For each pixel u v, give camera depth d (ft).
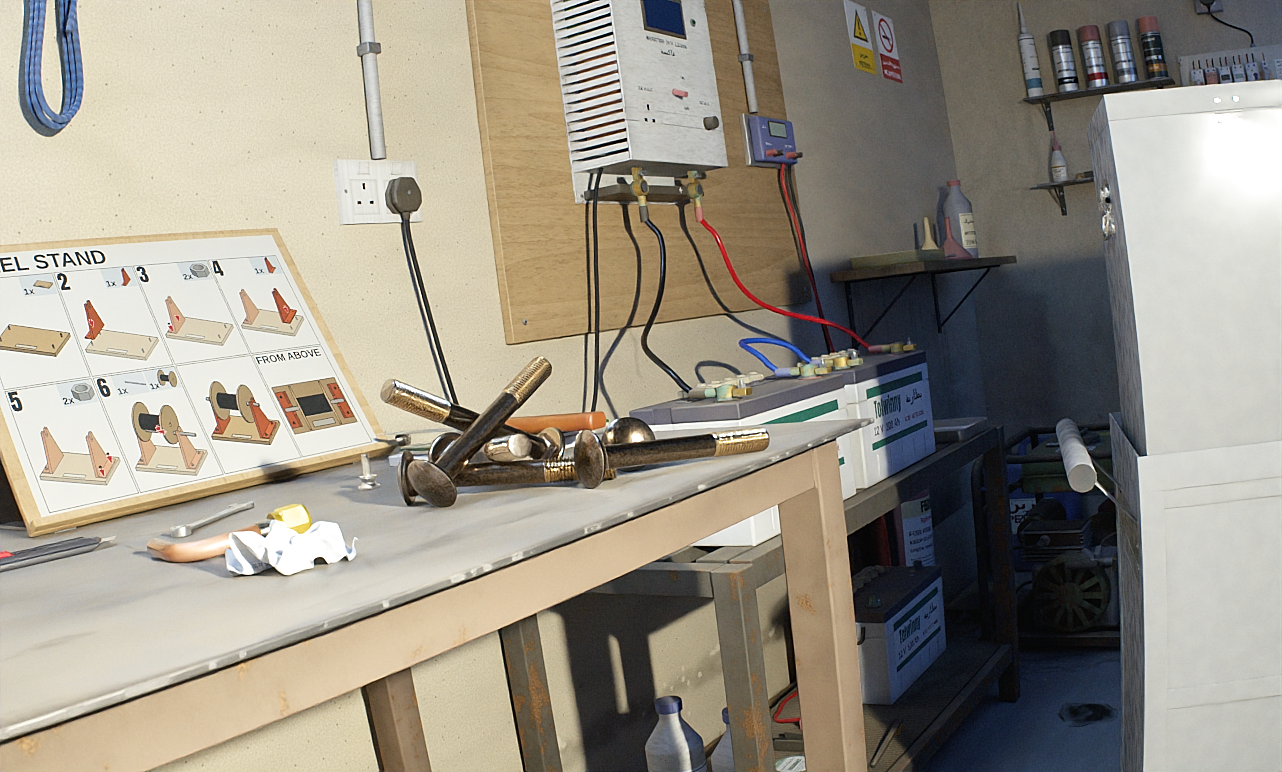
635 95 5.688
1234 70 9.218
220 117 4.089
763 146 7.390
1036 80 10.528
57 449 2.982
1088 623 8.175
